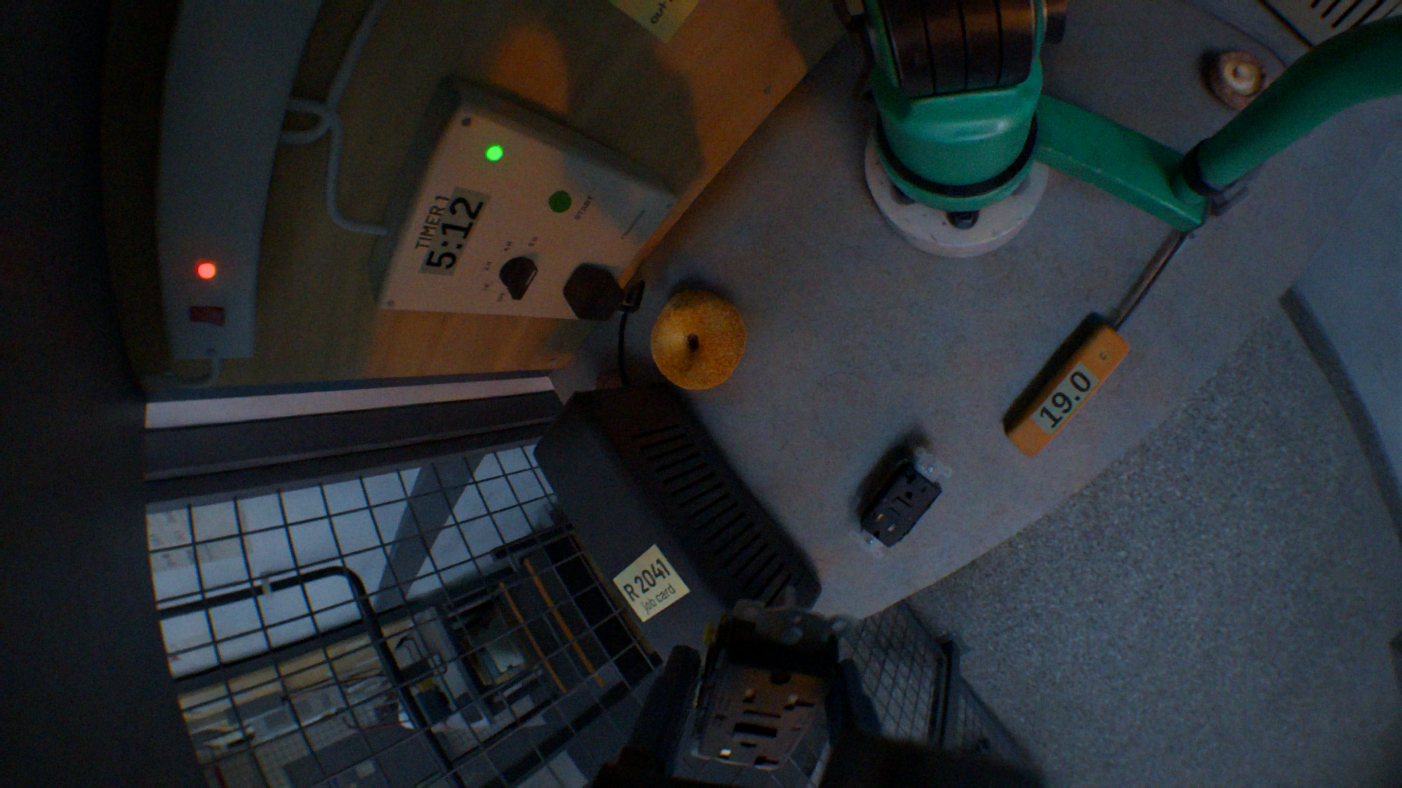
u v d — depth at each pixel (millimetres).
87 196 71
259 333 219
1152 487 772
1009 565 981
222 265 144
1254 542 580
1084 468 259
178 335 142
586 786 243
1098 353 239
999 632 980
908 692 1115
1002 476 295
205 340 159
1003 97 145
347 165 192
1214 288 197
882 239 342
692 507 336
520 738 806
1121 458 825
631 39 245
